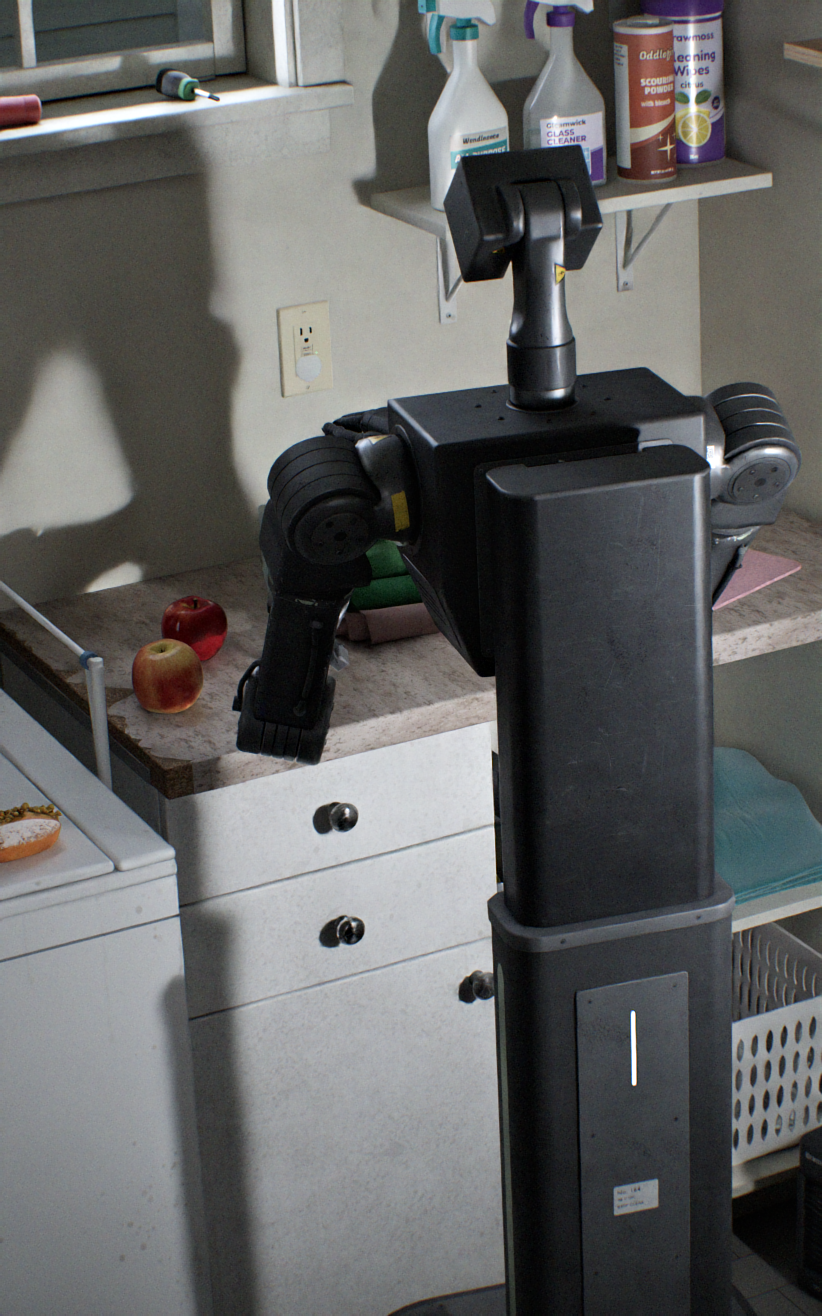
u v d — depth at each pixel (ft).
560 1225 9.745
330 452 9.422
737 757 13.275
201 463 12.395
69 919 9.693
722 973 9.599
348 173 12.292
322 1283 11.793
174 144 11.853
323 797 11.099
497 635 9.205
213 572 12.484
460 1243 12.049
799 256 12.487
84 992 9.802
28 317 11.847
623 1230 9.813
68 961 9.739
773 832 12.758
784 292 12.646
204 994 11.126
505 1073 9.677
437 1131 11.818
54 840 9.796
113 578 12.372
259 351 12.358
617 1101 9.632
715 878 9.668
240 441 12.446
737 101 12.650
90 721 11.280
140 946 9.846
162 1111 10.083
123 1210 10.134
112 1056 9.926
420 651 11.573
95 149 11.707
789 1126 13.094
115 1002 9.868
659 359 13.263
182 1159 10.180
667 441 9.362
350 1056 11.515
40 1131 9.888
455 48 11.868
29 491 12.080
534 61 12.523
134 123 11.638
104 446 12.171
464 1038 11.737
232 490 12.499
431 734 11.124
